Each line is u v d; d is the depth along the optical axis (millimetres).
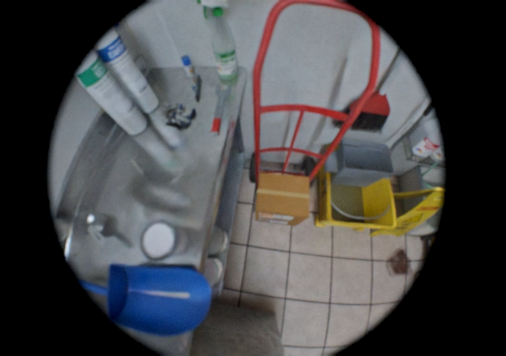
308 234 1254
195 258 432
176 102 634
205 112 626
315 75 723
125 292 391
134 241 457
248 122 1089
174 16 564
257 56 434
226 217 1105
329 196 950
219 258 1010
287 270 1168
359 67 643
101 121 570
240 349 517
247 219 1327
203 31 616
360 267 1132
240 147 1214
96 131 555
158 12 544
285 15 526
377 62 380
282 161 1485
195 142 576
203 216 475
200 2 449
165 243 367
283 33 586
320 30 550
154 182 526
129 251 446
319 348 941
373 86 430
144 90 572
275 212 955
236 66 658
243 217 1335
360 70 654
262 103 928
